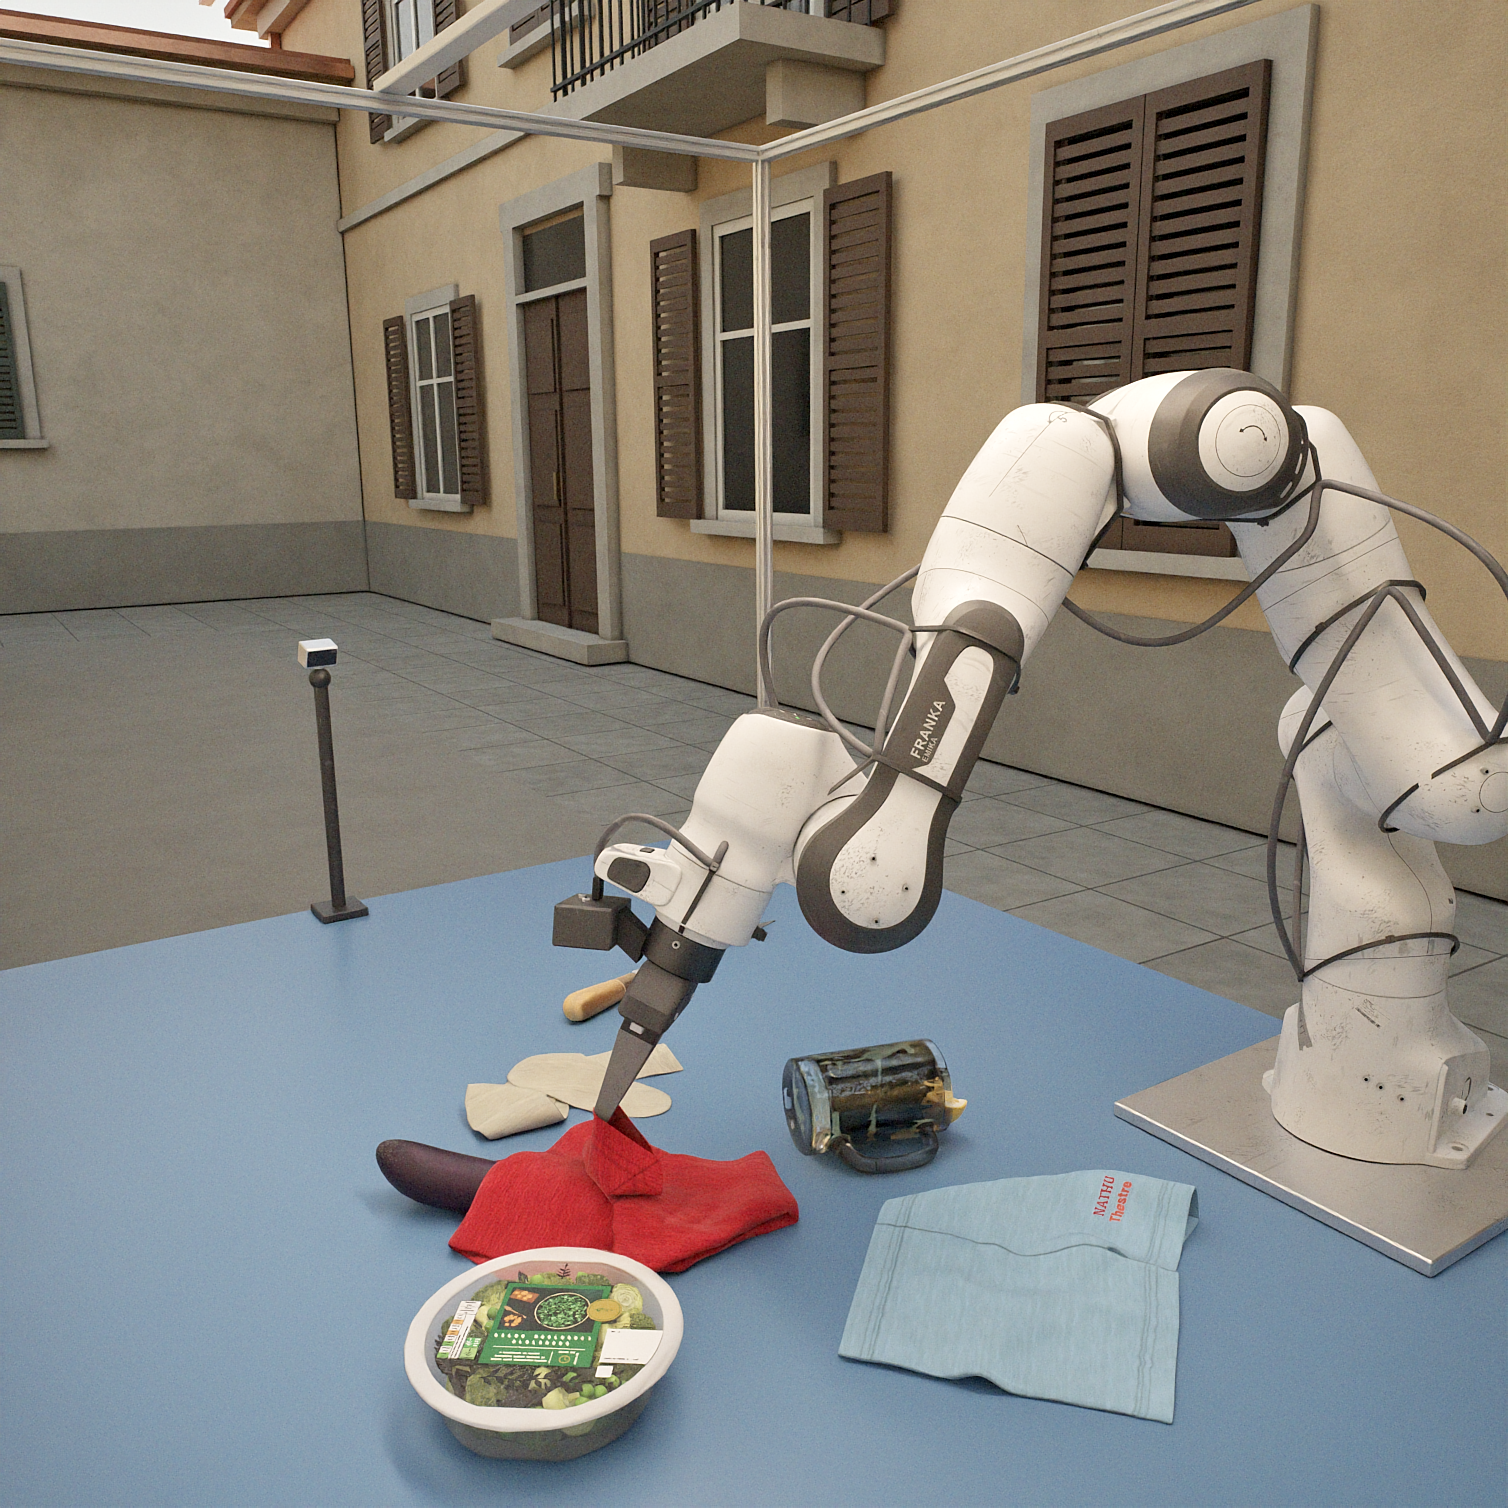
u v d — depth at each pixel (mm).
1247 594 975
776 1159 1124
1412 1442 797
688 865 966
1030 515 926
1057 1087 1245
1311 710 991
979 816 4854
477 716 6829
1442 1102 1071
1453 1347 880
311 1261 989
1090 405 1069
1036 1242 989
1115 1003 1433
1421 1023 1071
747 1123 1185
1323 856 1098
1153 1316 903
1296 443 907
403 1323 917
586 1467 784
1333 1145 1096
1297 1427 810
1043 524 927
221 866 4350
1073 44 1423
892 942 898
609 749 6028
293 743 6217
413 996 1472
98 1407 839
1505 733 958
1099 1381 846
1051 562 935
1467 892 3969
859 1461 787
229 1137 1171
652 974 971
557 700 7250
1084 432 934
